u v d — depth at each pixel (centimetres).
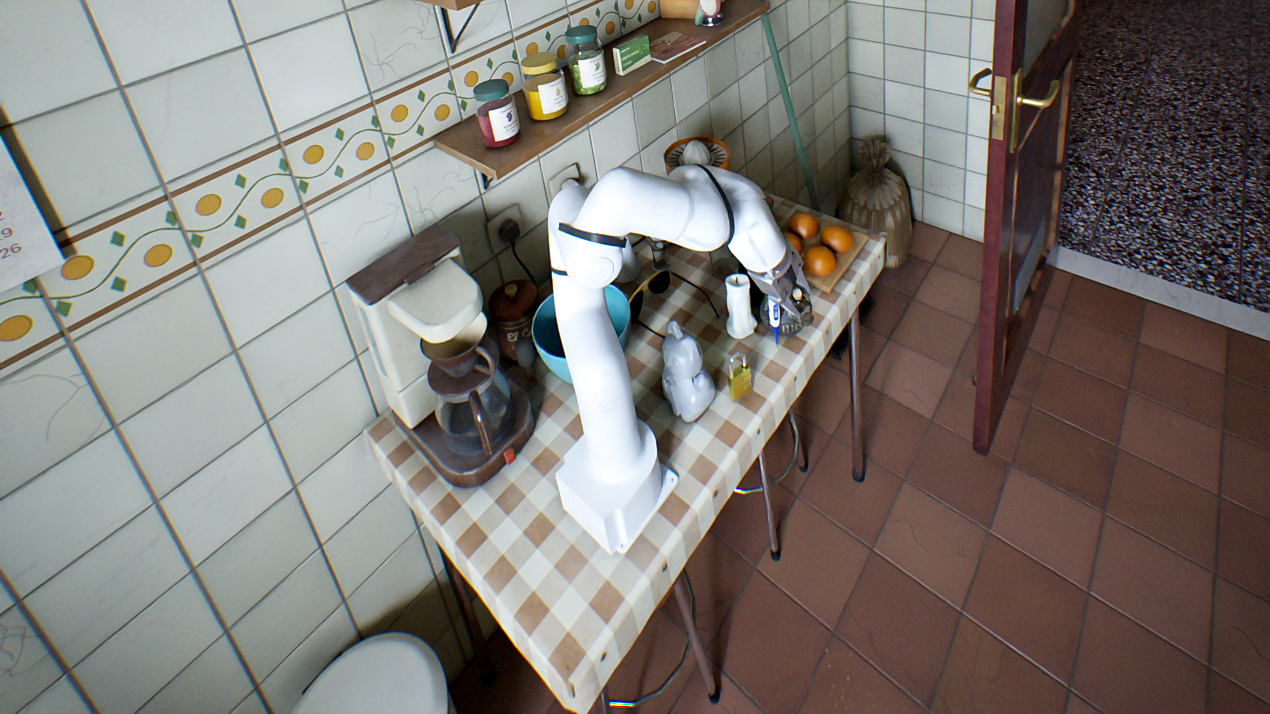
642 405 112.3
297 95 99.7
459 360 98.9
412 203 117.0
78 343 83.3
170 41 86.6
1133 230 236.6
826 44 236.4
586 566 90.1
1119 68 347.2
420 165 117.2
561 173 143.0
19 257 77.0
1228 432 166.8
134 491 90.1
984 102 222.2
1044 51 163.7
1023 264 178.3
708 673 128.6
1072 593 139.9
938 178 243.4
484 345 107.8
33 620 83.6
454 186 123.3
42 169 78.6
